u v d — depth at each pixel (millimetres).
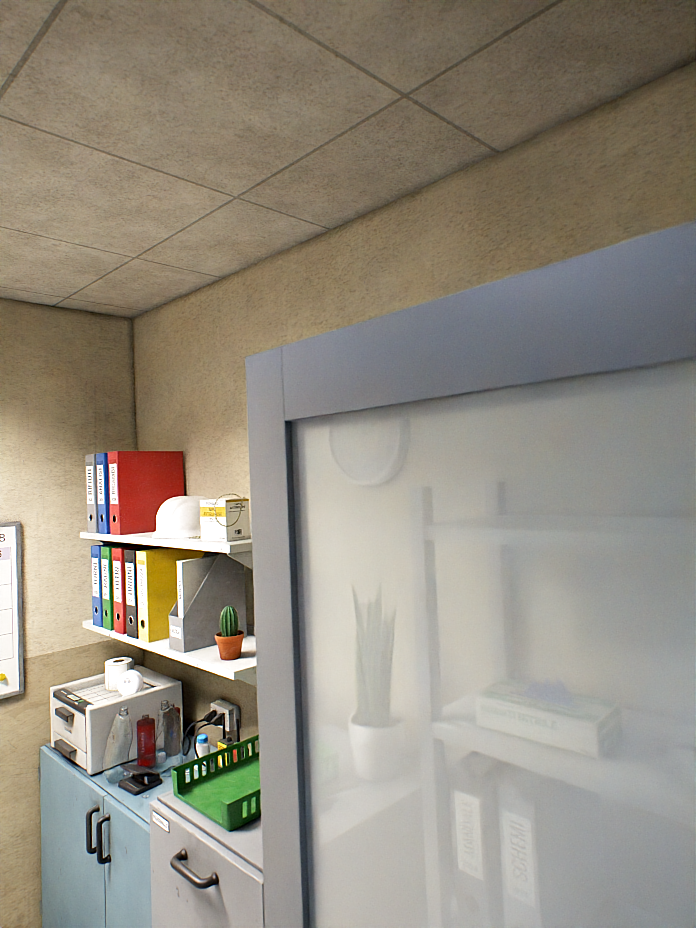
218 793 1576
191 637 2092
